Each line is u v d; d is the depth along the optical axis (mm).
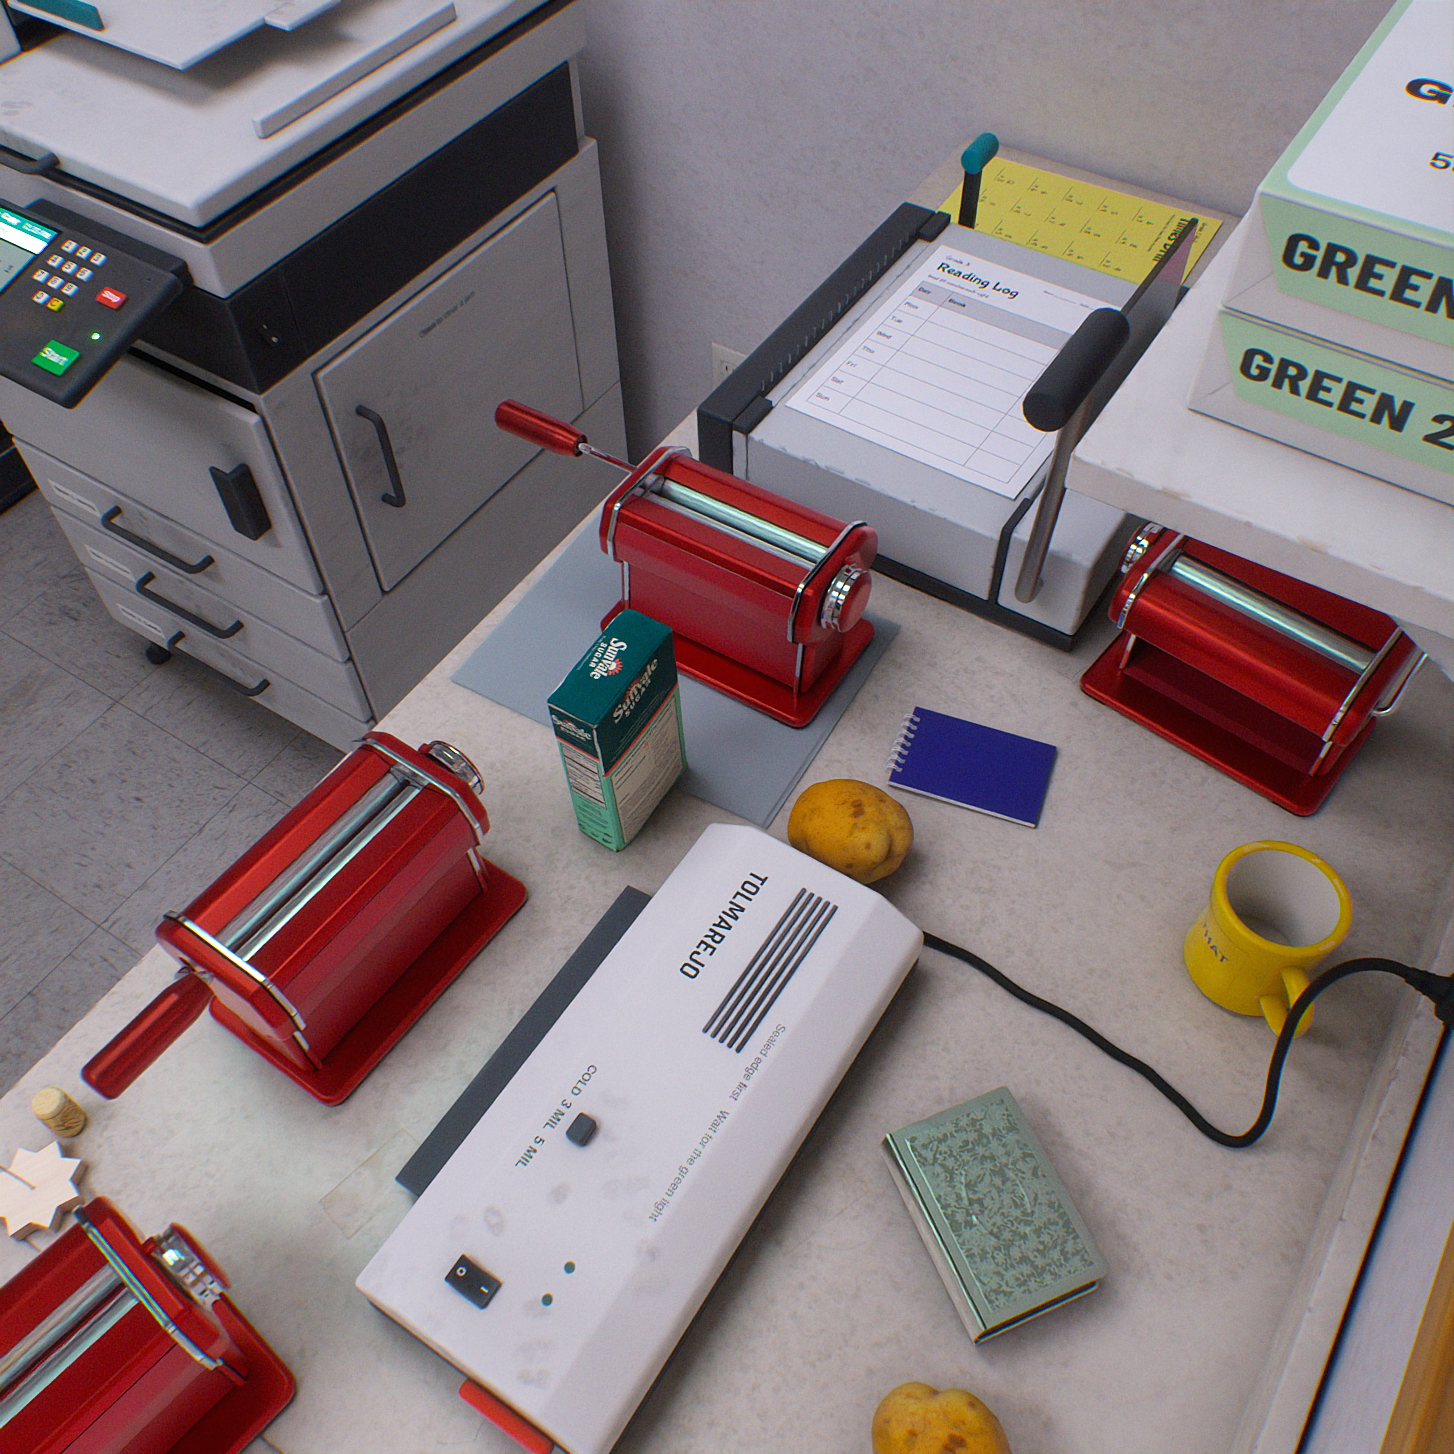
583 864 980
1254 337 534
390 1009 901
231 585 1827
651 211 1953
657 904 901
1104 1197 828
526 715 1064
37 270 1338
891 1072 880
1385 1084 812
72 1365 669
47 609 2370
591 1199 765
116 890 2018
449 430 1770
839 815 920
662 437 2293
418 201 1545
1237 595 978
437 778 872
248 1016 815
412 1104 871
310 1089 869
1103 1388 763
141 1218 830
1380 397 521
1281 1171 836
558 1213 760
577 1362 714
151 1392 670
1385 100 528
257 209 1360
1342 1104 862
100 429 1713
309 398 1532
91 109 1394
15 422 1856
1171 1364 770
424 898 899
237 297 1382
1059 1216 788
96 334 1286
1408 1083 802
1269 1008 869
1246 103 1392
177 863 2045
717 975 849
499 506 1953
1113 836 988
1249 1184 832
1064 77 1479
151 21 1391
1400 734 1040
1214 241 1444
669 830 997
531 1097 809
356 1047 885
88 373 1271
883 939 872
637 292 2084
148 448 1671
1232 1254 807
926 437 1116
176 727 2205
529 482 1993
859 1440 749
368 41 1474
